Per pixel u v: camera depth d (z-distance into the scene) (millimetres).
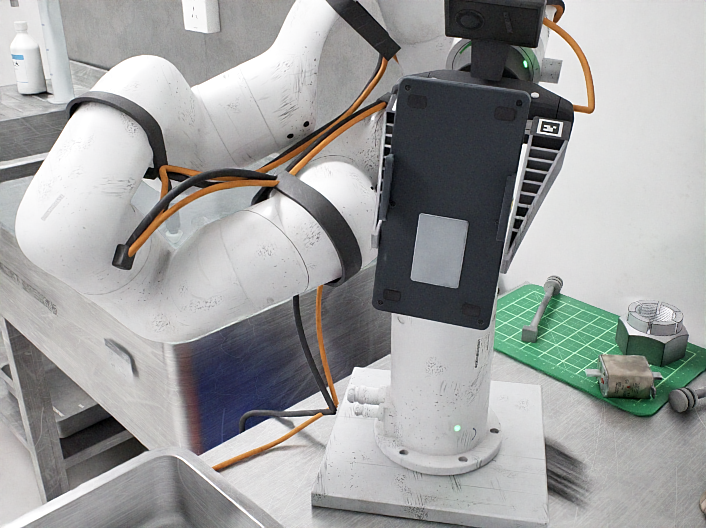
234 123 660
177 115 612
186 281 615
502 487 684
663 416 805
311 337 1030
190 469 642
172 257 654
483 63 550
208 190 586
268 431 786
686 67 908
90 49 2028
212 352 913
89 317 1042
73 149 589
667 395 833
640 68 950
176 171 608
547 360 899
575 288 1121
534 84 561
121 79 608
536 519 648
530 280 1178
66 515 604
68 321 1116
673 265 997
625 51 957
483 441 727
